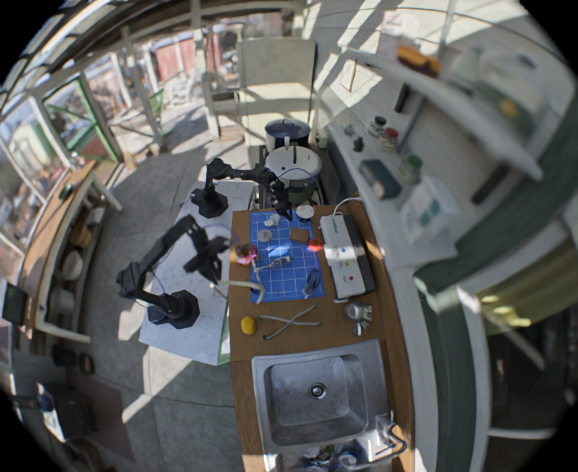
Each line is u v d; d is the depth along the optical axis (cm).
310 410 64.7
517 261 22.5
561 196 8.0
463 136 28.8
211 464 75.4
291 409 64.9
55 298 95.4
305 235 86.1
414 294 54.0
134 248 176.3
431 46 25.2
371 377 58.1
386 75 49.3
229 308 70.8
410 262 33.6
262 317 68.5
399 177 46.8
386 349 64.0
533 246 18.1
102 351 112.2
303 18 120.7
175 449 77.3
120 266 163.4
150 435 79.0
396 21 21.5
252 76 128.3
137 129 220.4
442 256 34.6
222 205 118.8
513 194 18.7
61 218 93.4
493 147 10.6
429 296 42.5
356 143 49.1
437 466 17.3
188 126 318.4
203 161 253.8
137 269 47.1
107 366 105.6
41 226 86.2
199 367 125.4
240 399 52.8
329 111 113.9
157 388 108.3
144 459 58.4
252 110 158.6
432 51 25.9
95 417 65.6
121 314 137.3
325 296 75.3
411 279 56.0
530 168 10.7
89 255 143.0
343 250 76.6
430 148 41.0
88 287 143.8
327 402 66.9
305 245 86.7
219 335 80.4
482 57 13.4
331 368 75.7
